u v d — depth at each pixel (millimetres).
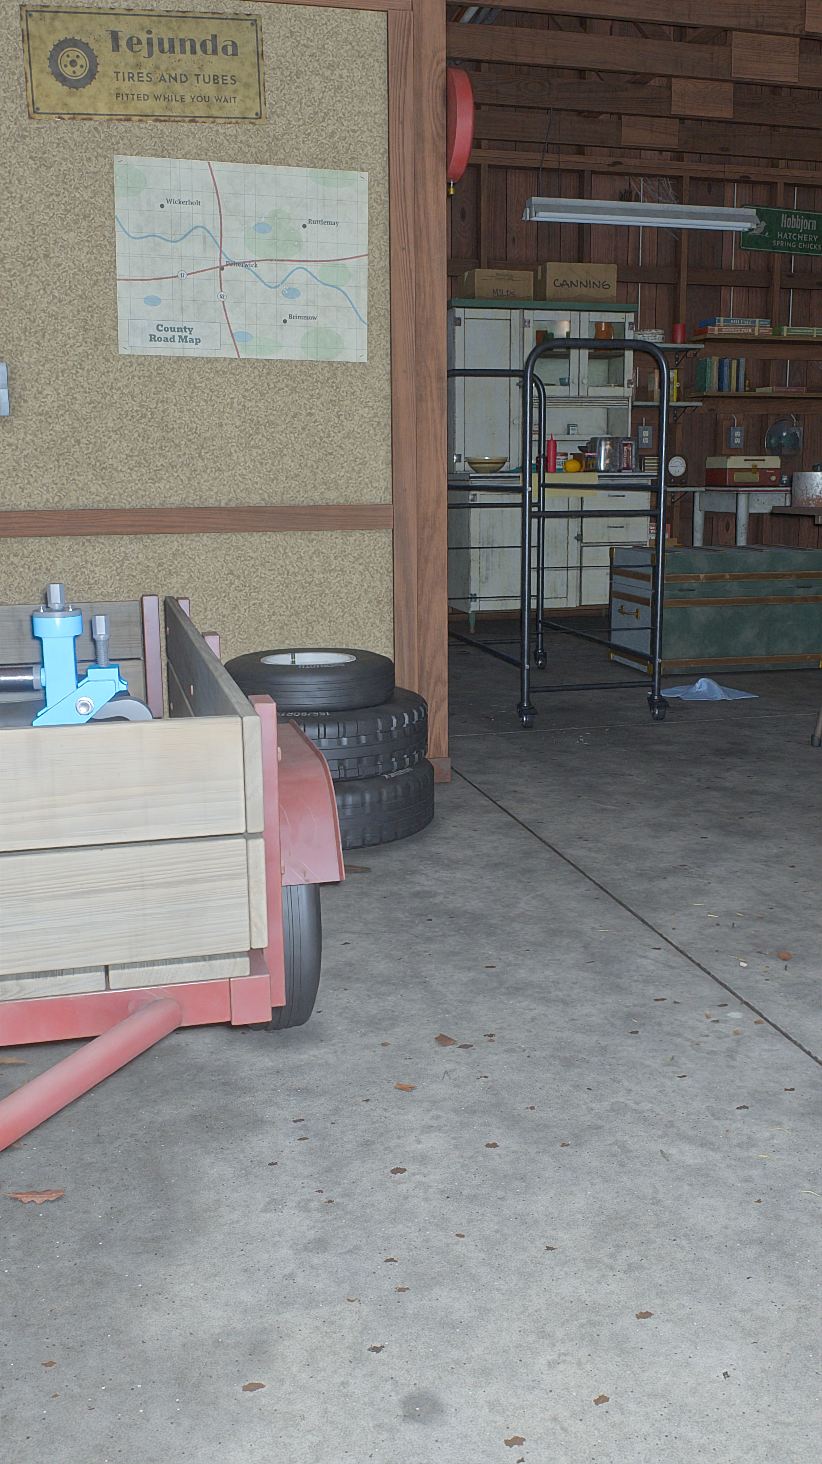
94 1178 1497
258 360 3074
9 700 2163
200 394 3056
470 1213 1421
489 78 5843
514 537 6565
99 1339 1213
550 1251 1348
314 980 1751
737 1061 1783
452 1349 1196
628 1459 1056
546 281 6653
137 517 3059
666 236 7152
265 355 3075
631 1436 1082
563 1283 1294
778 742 3894
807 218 7244
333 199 3041
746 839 2866
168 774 1143
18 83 2819
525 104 5909
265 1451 1069
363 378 3146
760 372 7462
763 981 2064
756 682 5011
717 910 2403
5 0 2778
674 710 4434
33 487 3002
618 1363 1174
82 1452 1068
